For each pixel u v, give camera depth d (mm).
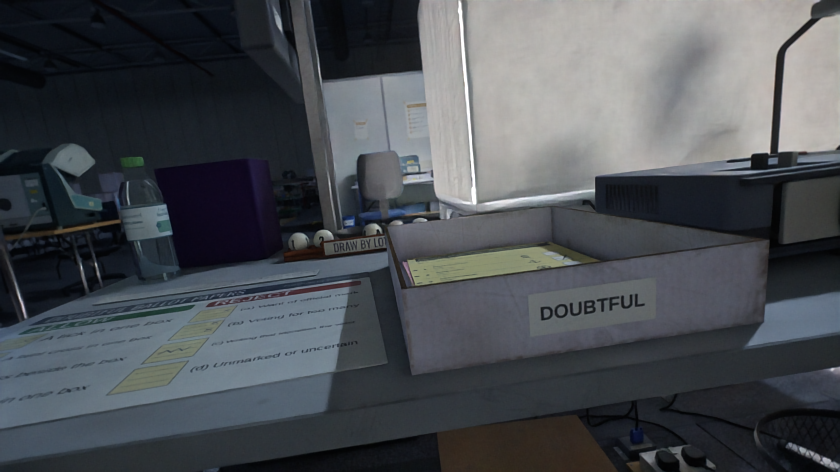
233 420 243
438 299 265
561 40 1158
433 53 1629
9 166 2926
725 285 283
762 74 1223
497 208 1246
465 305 267
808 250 389
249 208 766
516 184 1231
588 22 1156
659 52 1184
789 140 1269
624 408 1372
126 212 644
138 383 305
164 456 235
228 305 489
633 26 1165
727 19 1181
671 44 1184
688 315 285
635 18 1161
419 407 245
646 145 1235
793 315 297
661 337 286
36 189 2978
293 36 1258
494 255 545
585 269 271
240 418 244
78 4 16606
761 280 285
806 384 1389
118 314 505
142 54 23016
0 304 3865
